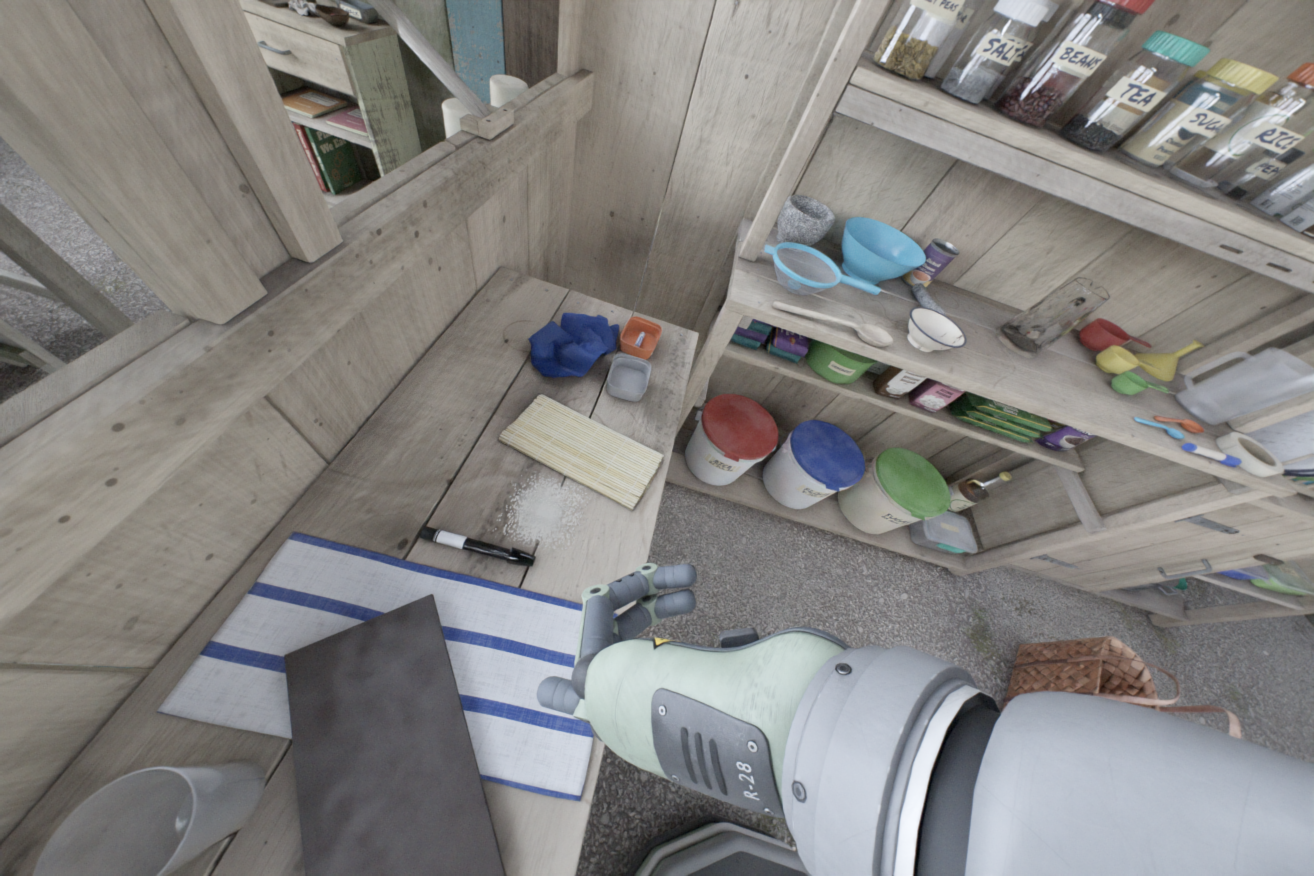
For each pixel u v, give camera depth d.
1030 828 0.065
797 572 1.524
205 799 0.352
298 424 0.475
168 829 0.338
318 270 0.395
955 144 0.706
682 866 0.807
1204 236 0.734
